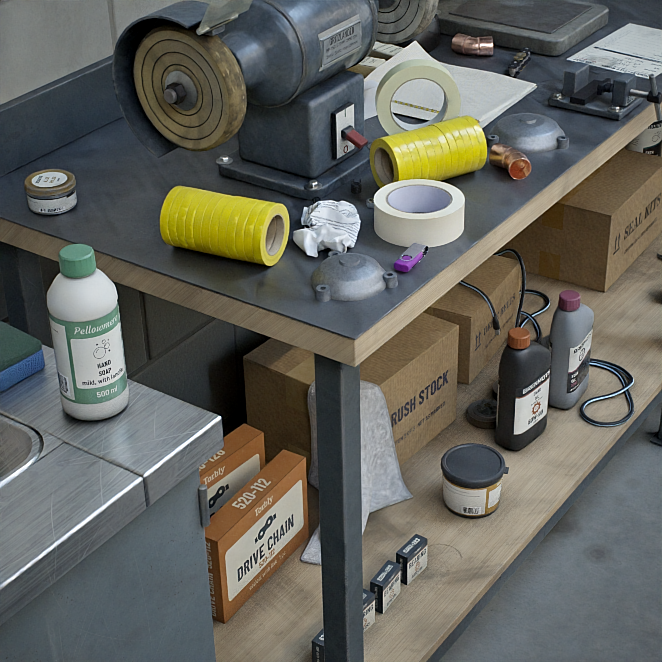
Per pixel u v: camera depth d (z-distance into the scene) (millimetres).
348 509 1689
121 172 1877
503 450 2443
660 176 3015
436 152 1776
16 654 1259
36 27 1877
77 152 1937
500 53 2229
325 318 1537
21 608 1205
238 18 1696
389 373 2298
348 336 1504
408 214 1664
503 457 2426
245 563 2094
